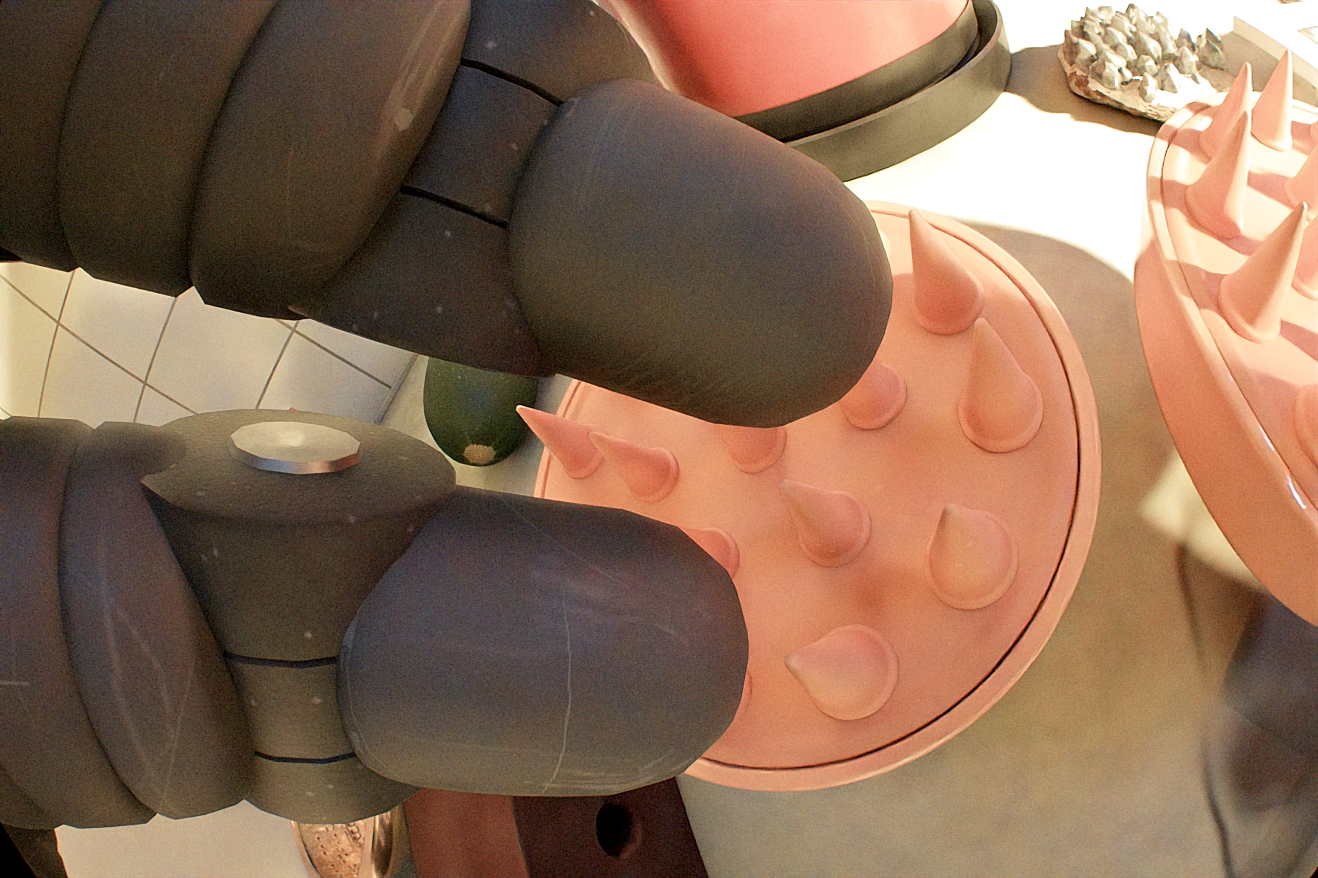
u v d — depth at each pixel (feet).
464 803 0.201
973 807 0.177
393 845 0.292
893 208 0.196
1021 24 0.410
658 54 0.457
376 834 0.286
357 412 1.111
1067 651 0.191
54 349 0.411
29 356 0.343
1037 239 0.311
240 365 0.845
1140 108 0.237
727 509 0.191
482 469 0.671
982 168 0.374
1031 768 0.168
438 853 0.192
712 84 0.456
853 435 0.171
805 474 0.177
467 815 0.196
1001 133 0.373
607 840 0.236
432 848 0.196
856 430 0.172
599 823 0.250
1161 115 0.219
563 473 0.256
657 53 0.457
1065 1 0.368
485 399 0.522
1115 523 0.202
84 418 0.522
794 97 0.430
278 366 0.920
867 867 0.190
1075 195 0.296
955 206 0.379
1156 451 0.196
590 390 0.275
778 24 0.357
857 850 0.201
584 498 0.239
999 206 0.347
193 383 0.761
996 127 0.380
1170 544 0.169
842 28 0.346
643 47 0.465
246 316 0.820
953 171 0.396
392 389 1.151
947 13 0.332
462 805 0.201
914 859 0.177
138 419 0.658
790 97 0.432
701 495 0.202
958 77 0.352
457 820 0.198
